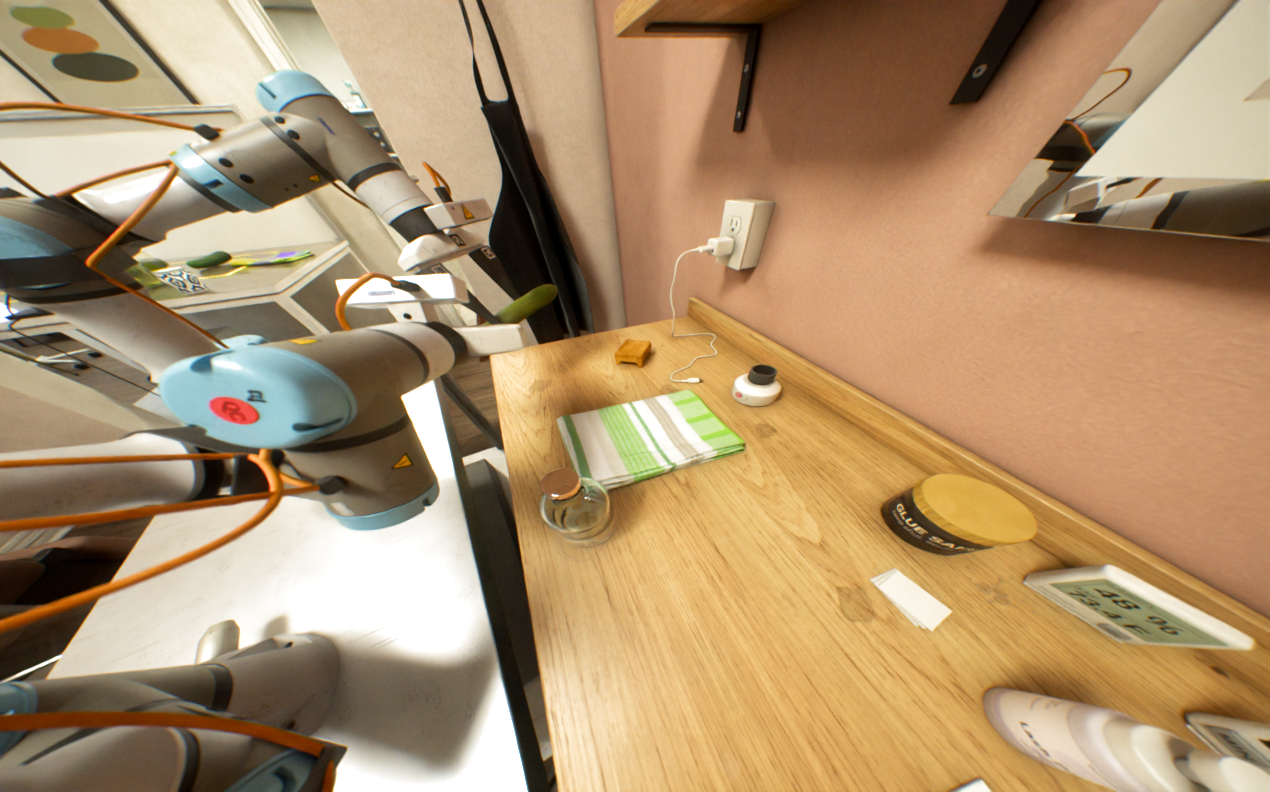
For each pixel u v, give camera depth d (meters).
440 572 0.360
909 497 0.304
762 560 0.311
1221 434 0.203
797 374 0.509
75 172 1.180
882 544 0.316
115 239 0.271
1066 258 0.232
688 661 0.253
